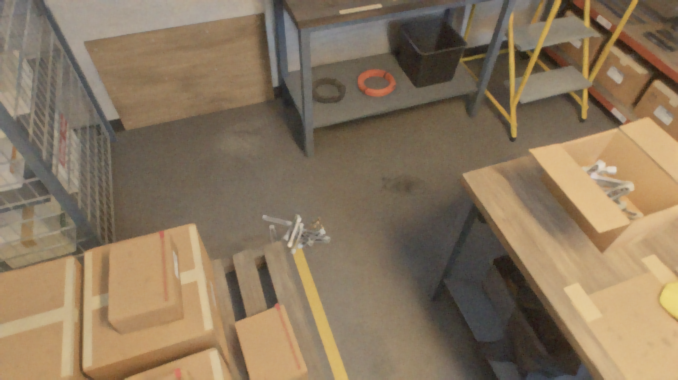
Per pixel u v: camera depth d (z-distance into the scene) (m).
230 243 2.252
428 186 2.528
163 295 1.435
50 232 1.741
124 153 2.611
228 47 2.543
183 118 2.813
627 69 2.719
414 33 2.752
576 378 1.677
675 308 1.156
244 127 2.780
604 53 2.614
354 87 2.715
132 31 2.301
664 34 2.586
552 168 1.246
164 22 2.324
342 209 2.407
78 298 1.593
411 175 2.576
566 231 1.321
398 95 2.681
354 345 1.948
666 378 1.062
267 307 2.045
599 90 2.894
